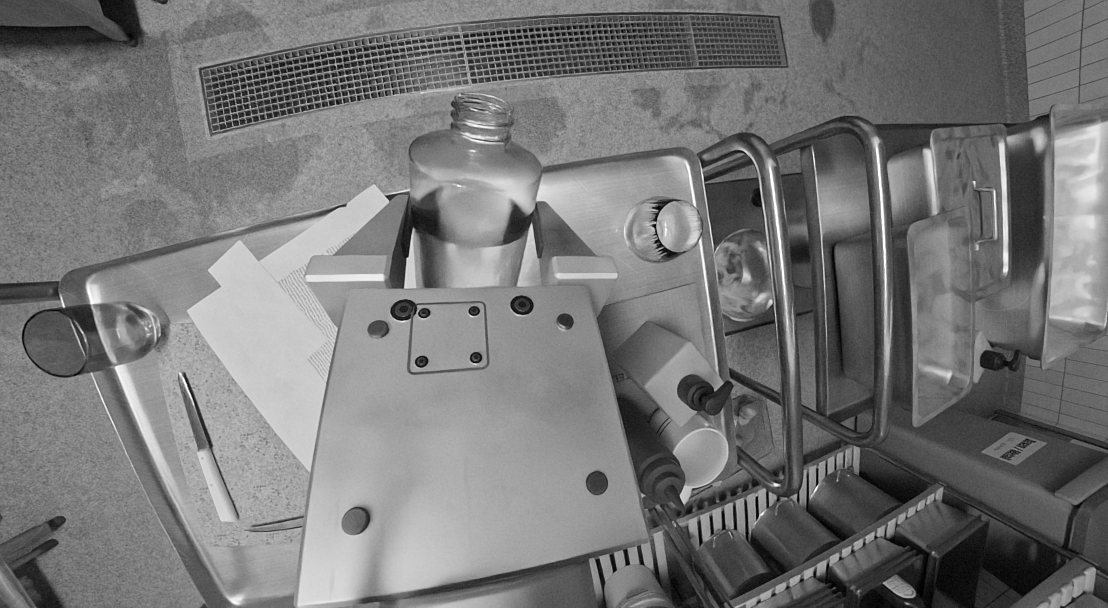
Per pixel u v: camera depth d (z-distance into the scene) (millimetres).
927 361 540
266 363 391
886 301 416
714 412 324
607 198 468
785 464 422
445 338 103
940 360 519
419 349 99
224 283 373
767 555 1347
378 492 75
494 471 84
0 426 915
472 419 91
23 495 948
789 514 1388
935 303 509
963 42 1673
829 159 543
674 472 337
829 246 561
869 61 1518
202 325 369
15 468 936
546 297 121
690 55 1316
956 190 498
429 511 75
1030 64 1662
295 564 426
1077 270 623
